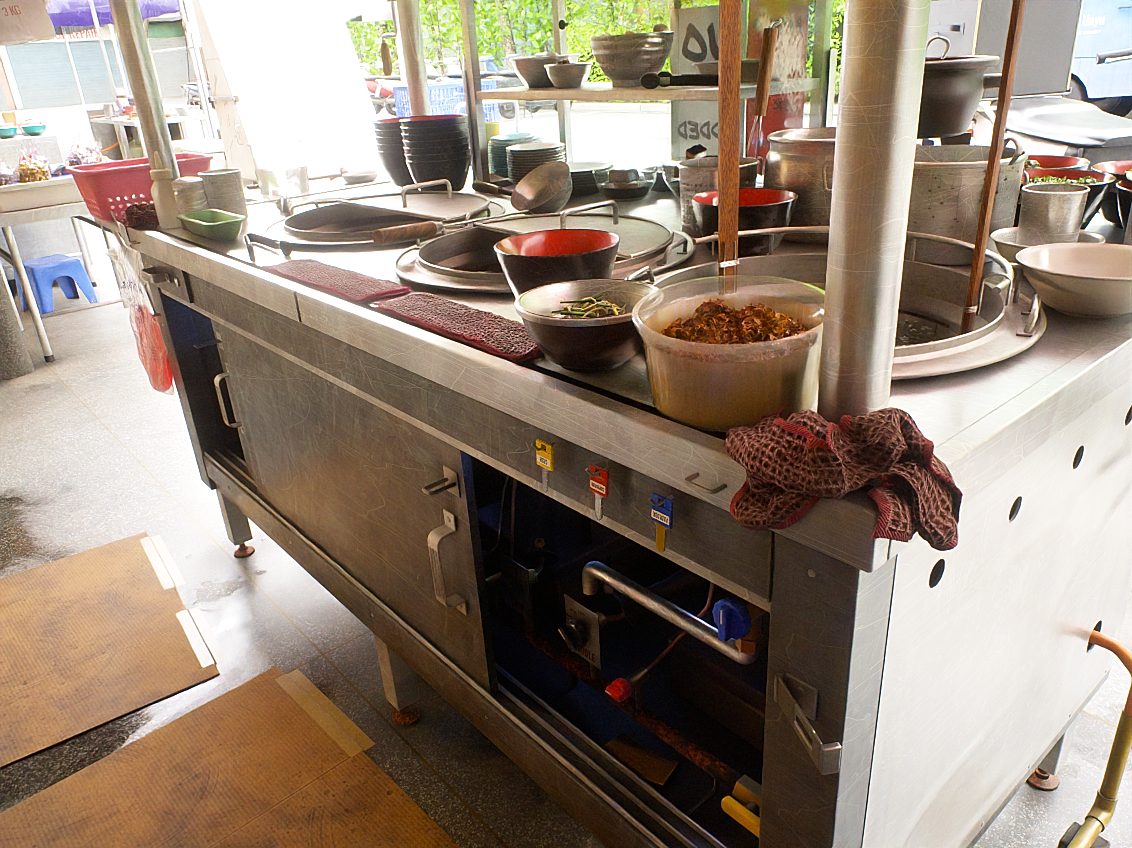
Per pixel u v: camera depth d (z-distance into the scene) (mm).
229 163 6067
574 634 1090
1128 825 1283
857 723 678
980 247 822
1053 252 952
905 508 553
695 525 720
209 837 1360
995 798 1028
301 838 1348
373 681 1683
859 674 653
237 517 2095
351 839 1340
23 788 1483
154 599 1985
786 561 652
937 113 1318
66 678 1743
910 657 707
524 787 1419
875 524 554
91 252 6000
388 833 1346
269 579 2040
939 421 679
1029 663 961
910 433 574
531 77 1810
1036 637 954
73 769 1517
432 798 1409
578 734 1107
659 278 1104
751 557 680
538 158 1873
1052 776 1363
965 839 996
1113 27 7627
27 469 2704
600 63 1628
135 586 2040
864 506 558
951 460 610
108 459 2737
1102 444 923
